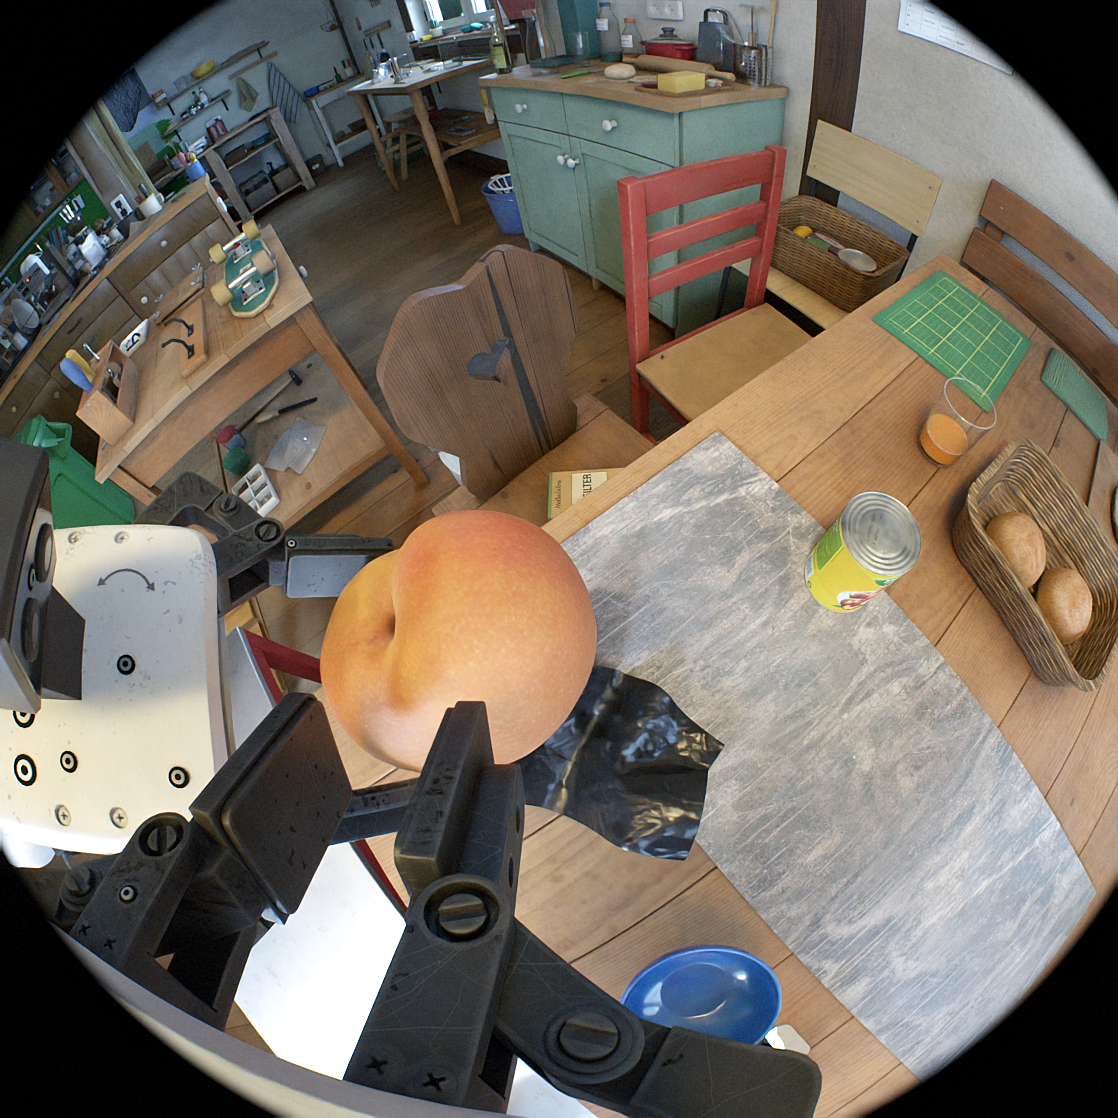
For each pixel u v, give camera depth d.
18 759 0.051
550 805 0.376
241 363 0.820
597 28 0.992
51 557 0.063
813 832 0.331
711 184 0.679
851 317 0.579
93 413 0.639
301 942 0.435
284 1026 0.362
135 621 0.094
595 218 1.426
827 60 0.696
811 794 0.346
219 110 2.291
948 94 0.517
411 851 0.051
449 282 1.969
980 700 0.348
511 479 0.882
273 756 0.069
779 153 0.659
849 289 0.917
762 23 0.722
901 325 0.561
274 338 0.834
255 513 0.149
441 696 0.105
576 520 0.494
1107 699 0.297
